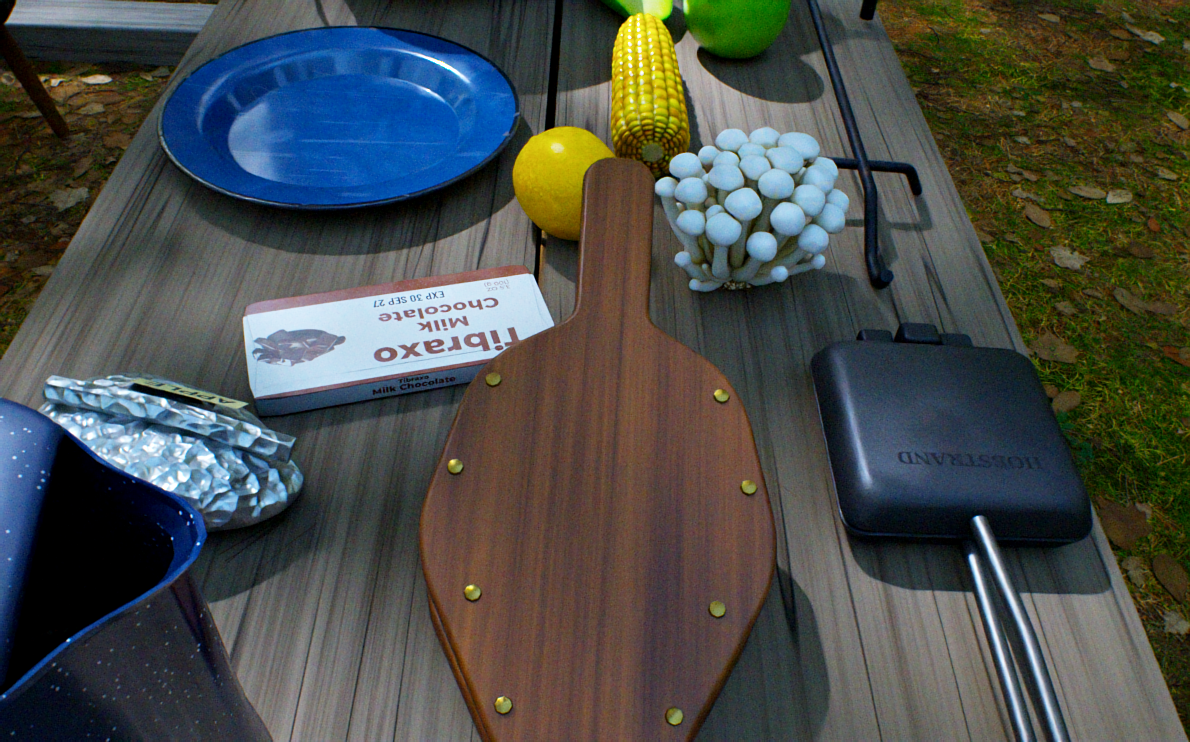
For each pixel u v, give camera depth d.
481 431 0.410
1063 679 0.419
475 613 0.375
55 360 0.512
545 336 0.433
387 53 0.729
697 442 0.413
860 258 0.617
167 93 0.703
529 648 0.370
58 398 0.432
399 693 0.396
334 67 0.727
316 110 0.692
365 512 0.458
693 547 0.392
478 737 0.386
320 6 0.811
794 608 0.436
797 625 0.430
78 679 0.221
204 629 0.254
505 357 0.427
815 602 0.439
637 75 0.672
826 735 0.395
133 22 2.222
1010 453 0.462
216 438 0.432
